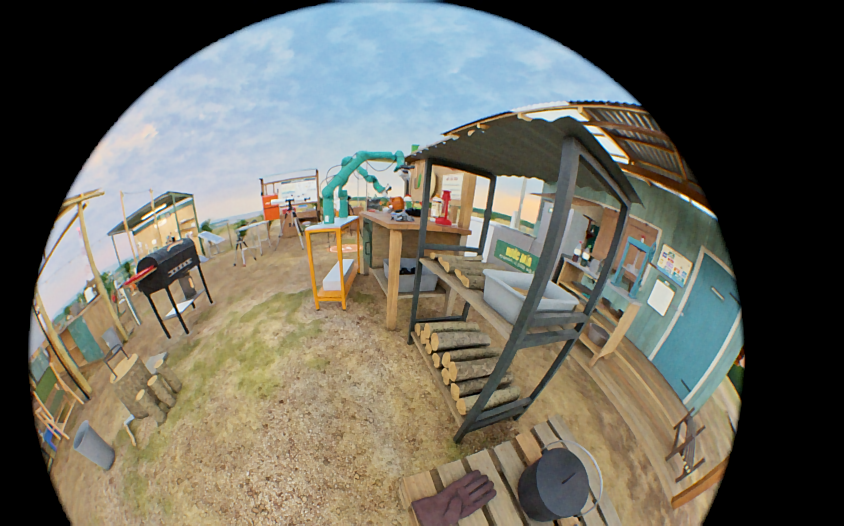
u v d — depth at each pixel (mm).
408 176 1278
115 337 1249
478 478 569
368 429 1031
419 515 488
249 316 1837
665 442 648
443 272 933
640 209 1041
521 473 582
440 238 1583
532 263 1941
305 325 1714
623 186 203
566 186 239
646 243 1197
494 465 635
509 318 603
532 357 1504
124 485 431
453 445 967
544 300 517
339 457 907
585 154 171
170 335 1597
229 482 721
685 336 844
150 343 1481
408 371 1351
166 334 1492
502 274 694
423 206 909
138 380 776
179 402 1006
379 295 2169
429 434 1016
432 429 1038
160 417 835
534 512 425
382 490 798
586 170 266
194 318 1852
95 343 946
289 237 5430
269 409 1074
